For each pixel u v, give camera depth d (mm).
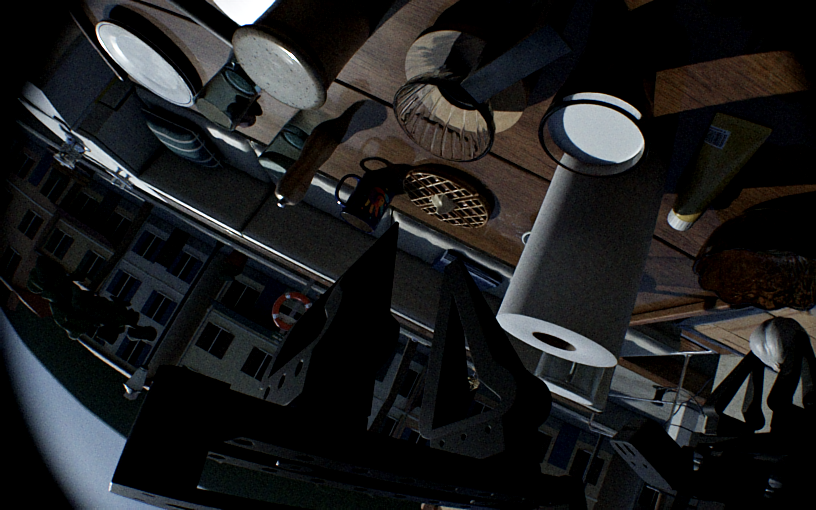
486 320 153
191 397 72
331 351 95
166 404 68
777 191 350
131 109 1805
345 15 372
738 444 258
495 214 689
